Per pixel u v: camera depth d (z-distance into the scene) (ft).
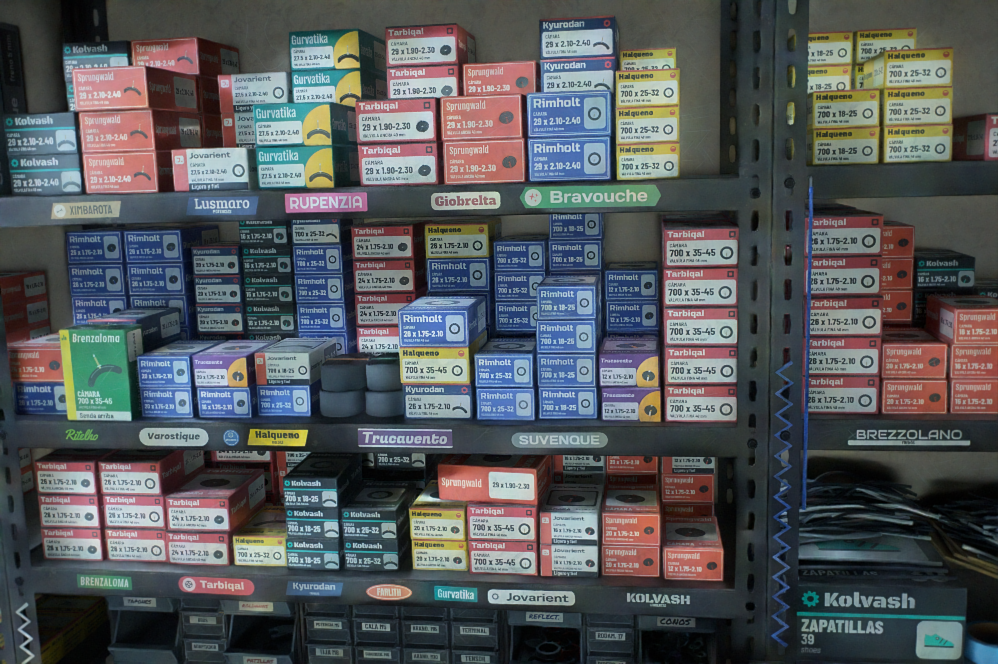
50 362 4.179
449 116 3.774
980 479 4.626
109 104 3.940
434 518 4.062
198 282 4.612
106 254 4.621
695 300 3.754
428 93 4.246
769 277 3.609
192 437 4.053
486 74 4.202
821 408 3.749
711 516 4.254
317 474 4.124
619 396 3.837
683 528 4.123
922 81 3.522
